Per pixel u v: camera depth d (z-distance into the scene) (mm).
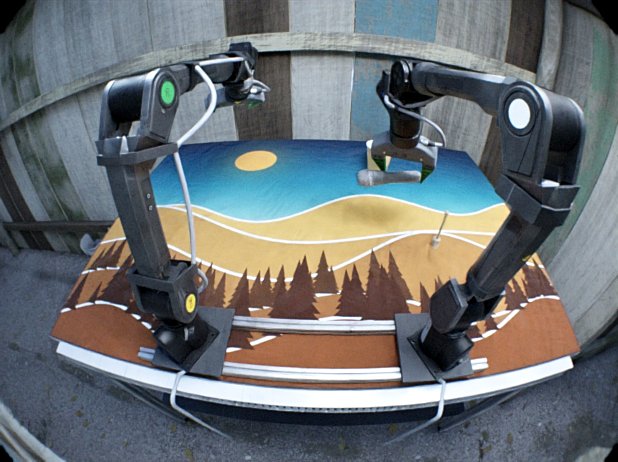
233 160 1005
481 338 487
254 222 749
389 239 699
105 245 689
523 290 563
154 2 750
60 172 1320
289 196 832
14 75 785
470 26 780
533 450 834
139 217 293
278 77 1021
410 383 437
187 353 441
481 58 830
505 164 218
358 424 926
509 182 217
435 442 1005
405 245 683
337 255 662
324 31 881
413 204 805
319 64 977
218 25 858
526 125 178
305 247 682
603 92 505
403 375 425
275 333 518
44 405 956
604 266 623
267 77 1021
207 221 755
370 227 732
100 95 1018
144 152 260
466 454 929
